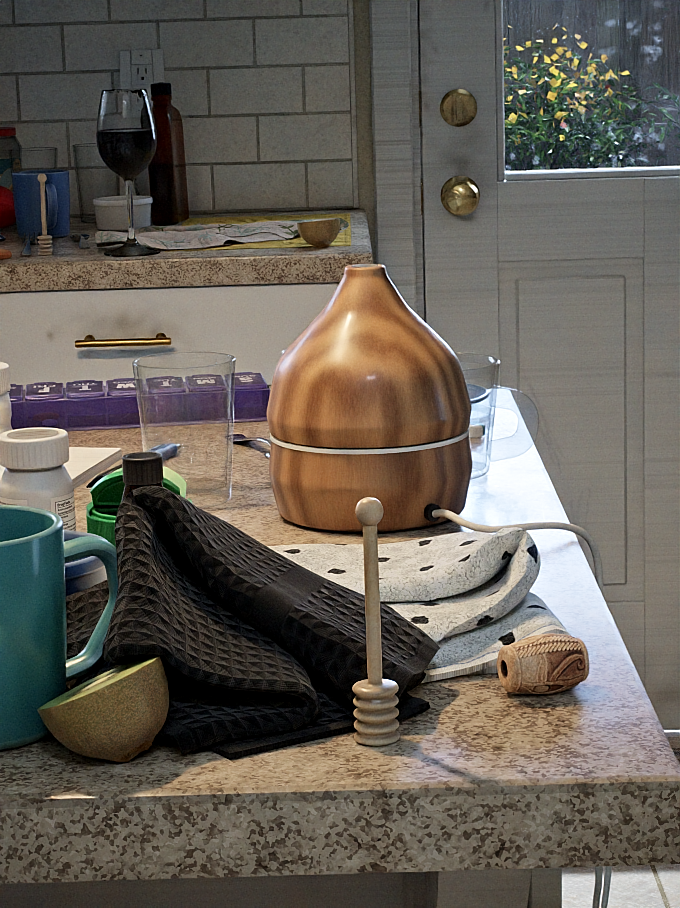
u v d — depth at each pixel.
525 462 1.537
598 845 0.912
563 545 1.299
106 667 1.012
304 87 3.465
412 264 3.513
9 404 1.644
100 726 0.924
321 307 2.908
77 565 1.106
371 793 0.908
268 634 1.001
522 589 1.073
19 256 2.960
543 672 1.006
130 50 3.451
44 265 2.887
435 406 1.332
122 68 3.452
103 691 0.922
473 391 1.740
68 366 2.924
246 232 3.083
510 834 0.911
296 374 1.340
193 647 0.969
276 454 1.364
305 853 0.912
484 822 0.910
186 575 1.029
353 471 1.326
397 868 0.914
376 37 3.440
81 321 2.911
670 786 0.907
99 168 3.491
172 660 0.952
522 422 1.688
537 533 1.330
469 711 1.000
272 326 2.913
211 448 1.620
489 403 1.767
